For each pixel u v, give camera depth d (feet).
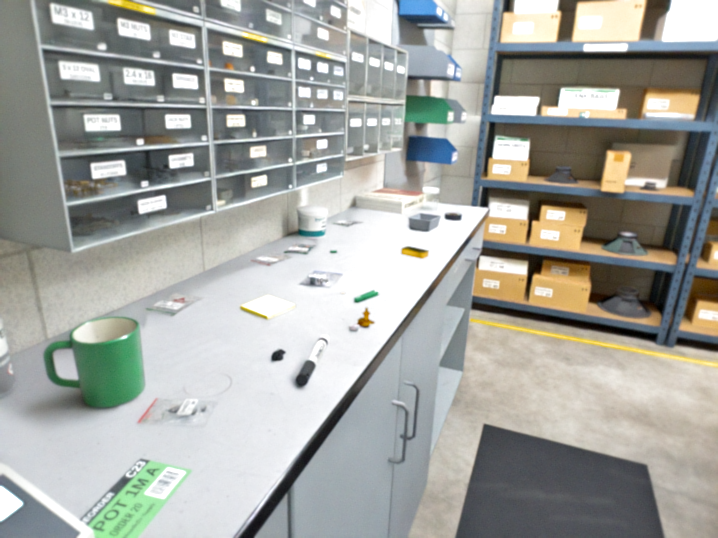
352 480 2.597
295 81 3.752
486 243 9.942
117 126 2.262
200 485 1.645
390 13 6.685
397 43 7.060
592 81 9.674
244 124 3.173
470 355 8.622
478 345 9.005
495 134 10.646
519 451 6.187
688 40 7.766
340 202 6.061
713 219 9.188
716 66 8.872
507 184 9.453
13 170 2.125
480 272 10.298
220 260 3.949
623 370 8.296
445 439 6.385
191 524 1.491
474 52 10.330
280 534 1.841
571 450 6.240
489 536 4.925
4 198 2.202
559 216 9.531
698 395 7.619
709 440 6.550
